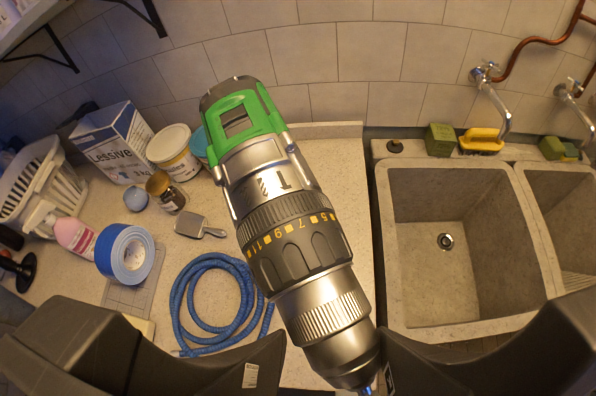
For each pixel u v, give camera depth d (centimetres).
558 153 54.7
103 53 44.9
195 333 42.9
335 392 85.1
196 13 40.1
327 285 10.4
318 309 10.0
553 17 29.5
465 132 59.6
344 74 52.9
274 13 41.1
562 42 31.9
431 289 74.9
